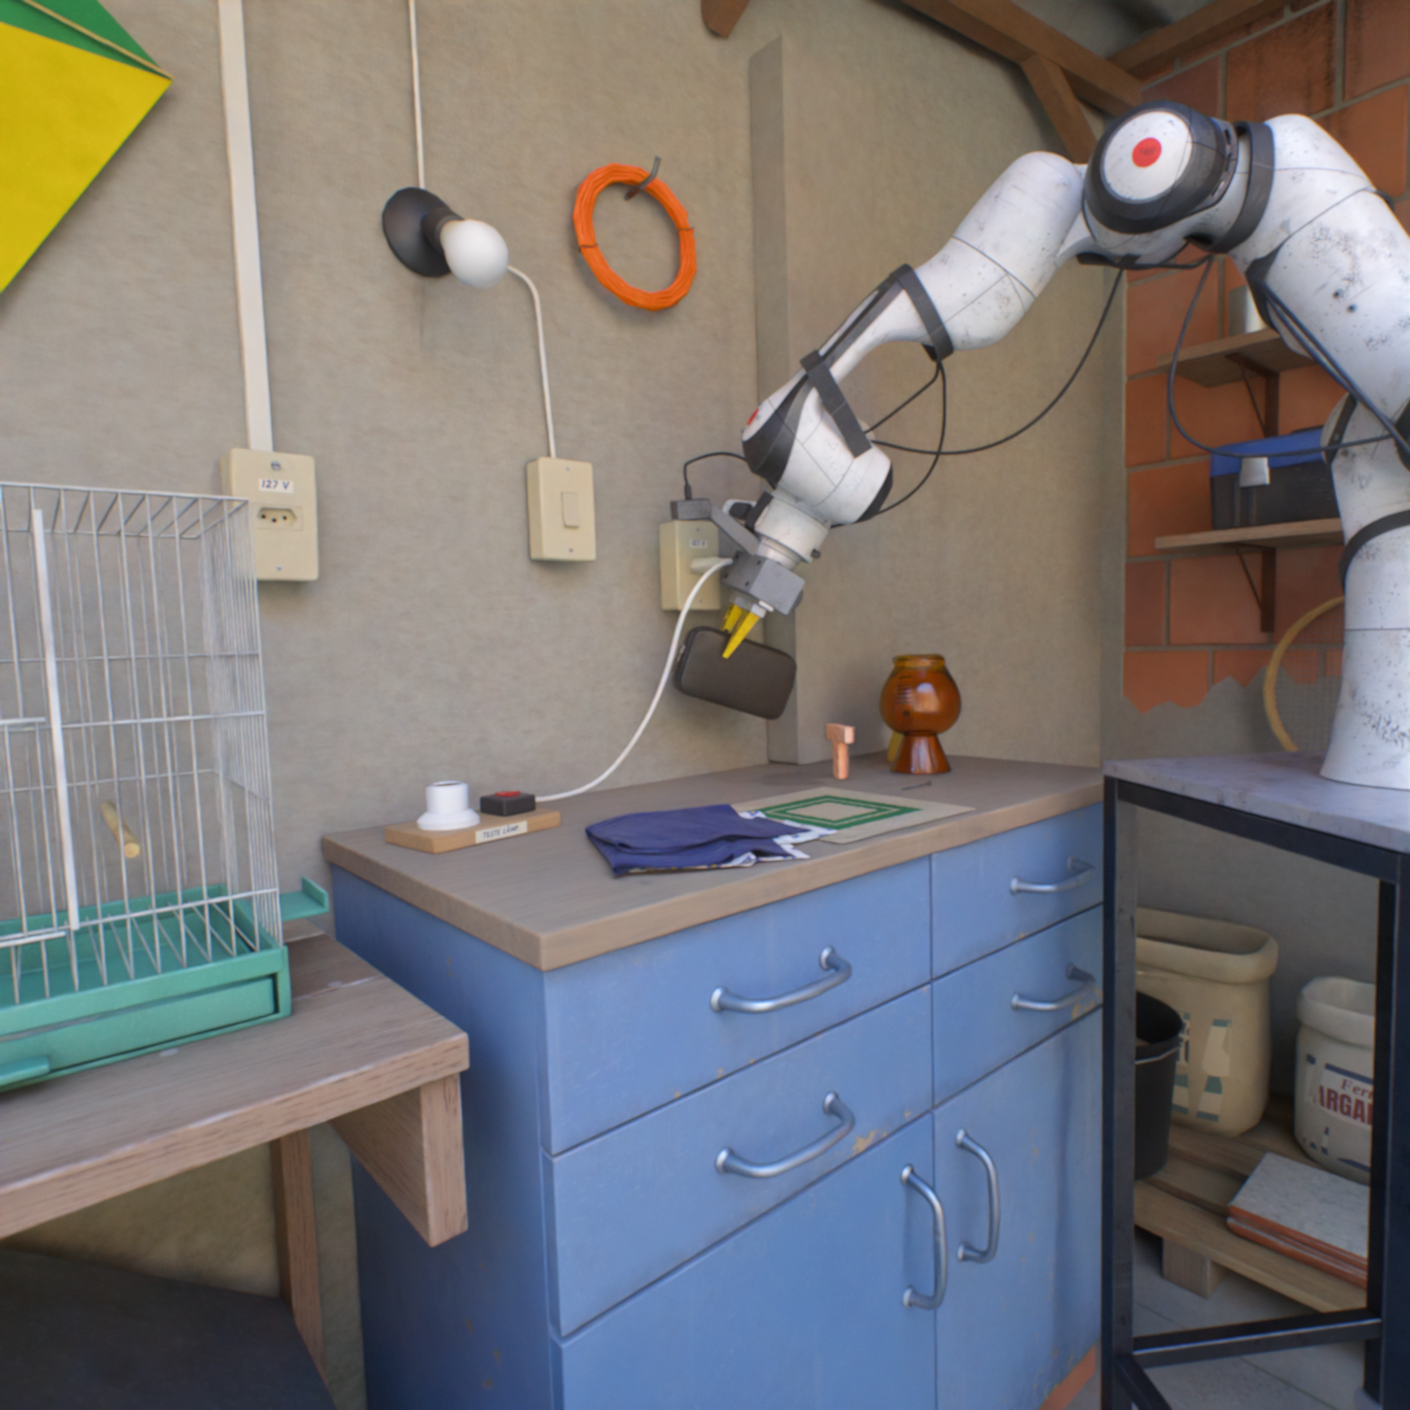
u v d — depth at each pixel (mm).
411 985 778
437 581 995
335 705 928
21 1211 424
